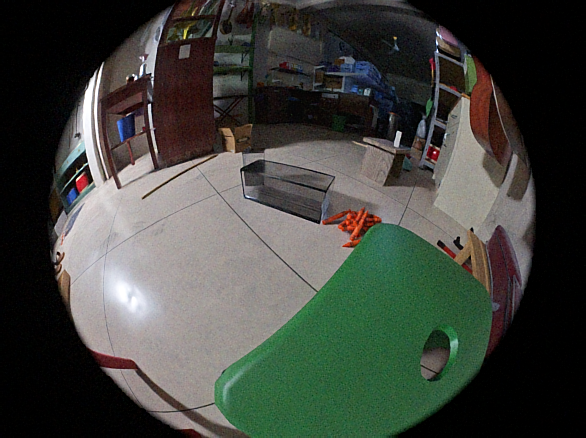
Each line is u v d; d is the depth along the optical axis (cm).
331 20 141.8
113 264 25.1
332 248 40.4
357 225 41.9
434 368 9.7
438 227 49.0
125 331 12.5
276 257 37.5
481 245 20.3
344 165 91.3
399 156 77.2
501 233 11.0
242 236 42.2
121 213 45.1
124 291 20.7
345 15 101.9
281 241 41.6
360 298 7.3
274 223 47.0
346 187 67.9
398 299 7.0
